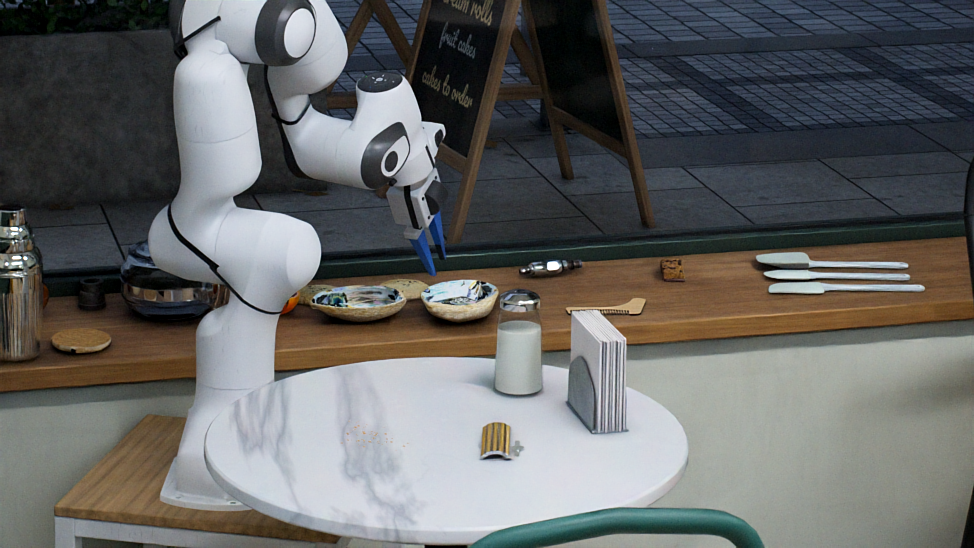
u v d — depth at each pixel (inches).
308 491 125.04
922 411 175.79
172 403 162.66
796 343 172.46
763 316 170.08
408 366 142.33
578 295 173.53
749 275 178.17
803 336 172.48
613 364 132.02
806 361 172.90
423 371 141.58
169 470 151.69
